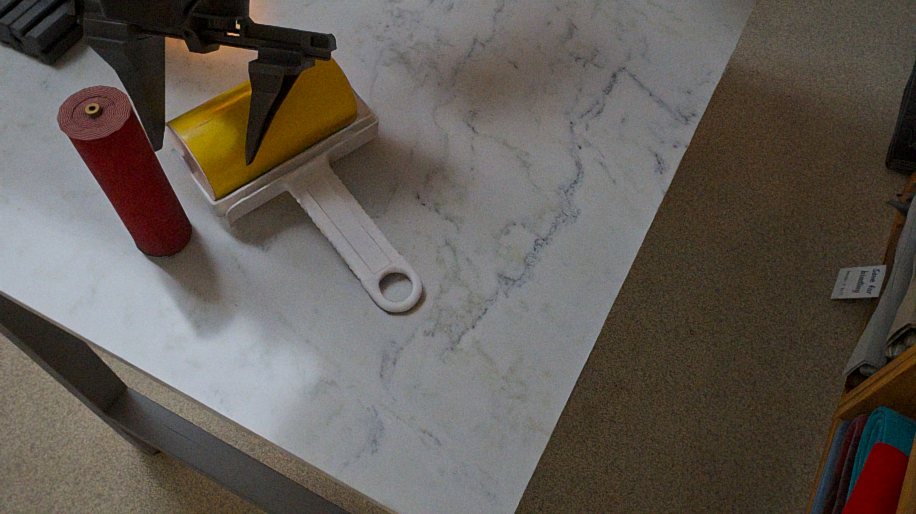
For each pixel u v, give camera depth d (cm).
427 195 58.2
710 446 125.5
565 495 120.7
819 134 160.3
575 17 68.6
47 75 62.9
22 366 128.4
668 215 148.5
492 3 69.1
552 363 51.5
